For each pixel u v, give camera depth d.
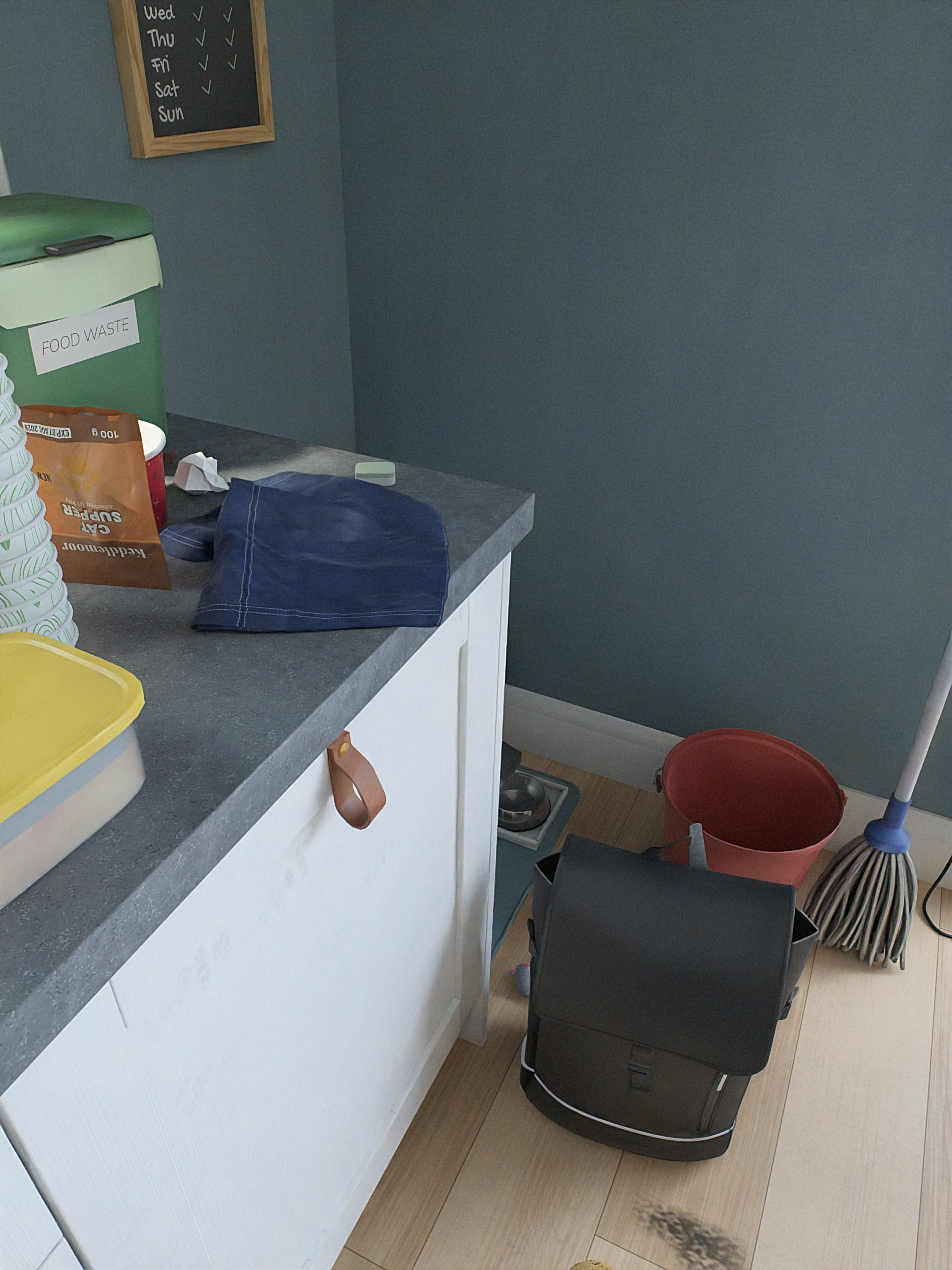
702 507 1.479
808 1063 1.338
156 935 0.510
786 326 1.282
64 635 0.612
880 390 1.271
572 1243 1.128
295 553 0.708
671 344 1.366
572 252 1.360
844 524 1.391
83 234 0.751
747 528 1.463
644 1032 1.032
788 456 1.375
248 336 1.354
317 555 0.716
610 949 1.020
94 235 0.760
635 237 1.310
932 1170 1.209
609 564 1.611
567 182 1.311
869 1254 1.122
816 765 1.517
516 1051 1.346
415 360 1.571
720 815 1.658
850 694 1.534
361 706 0.629
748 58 1.137
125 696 0.479
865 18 1.064
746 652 1.580
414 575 0.705
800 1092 1.300
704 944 1.008
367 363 1.616
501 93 1.287
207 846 0.498
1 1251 0.454
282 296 1.402
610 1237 1.135
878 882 1.410
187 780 0.516
